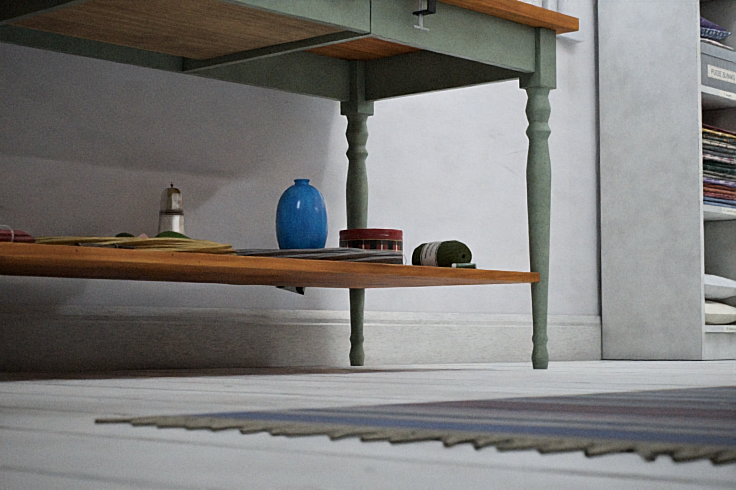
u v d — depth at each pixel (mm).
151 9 2443
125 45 2744
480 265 3784
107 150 2899
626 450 796
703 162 4069
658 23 4075
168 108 3022
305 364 3262
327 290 3352
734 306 4234
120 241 2297
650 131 4076
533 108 2950
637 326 4073
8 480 646
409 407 1227
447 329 3642
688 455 737
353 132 3303
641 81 4105
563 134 4096
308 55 3216
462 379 2223
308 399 1510
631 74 4129
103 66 2901
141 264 2225
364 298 3301
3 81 2723
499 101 3878
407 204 3577
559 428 939
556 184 4058
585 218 4158
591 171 4193
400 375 2463
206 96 3102
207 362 3046
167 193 2747
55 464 729
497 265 3838
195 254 2255
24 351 2710
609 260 4150
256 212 3196
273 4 2400
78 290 2830
